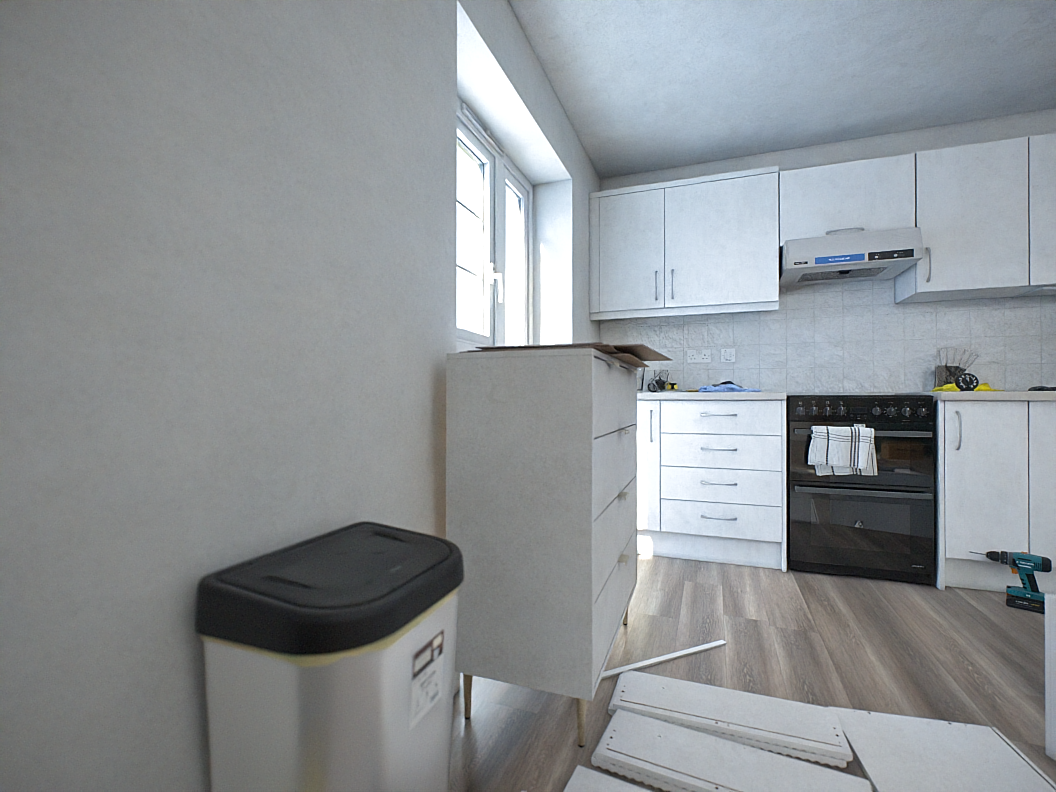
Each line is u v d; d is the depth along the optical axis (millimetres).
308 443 942
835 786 1058
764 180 2734
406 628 732
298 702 650
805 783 1066
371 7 1118
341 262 1026
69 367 592
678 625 1883
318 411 966
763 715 1294
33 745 560
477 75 1843
